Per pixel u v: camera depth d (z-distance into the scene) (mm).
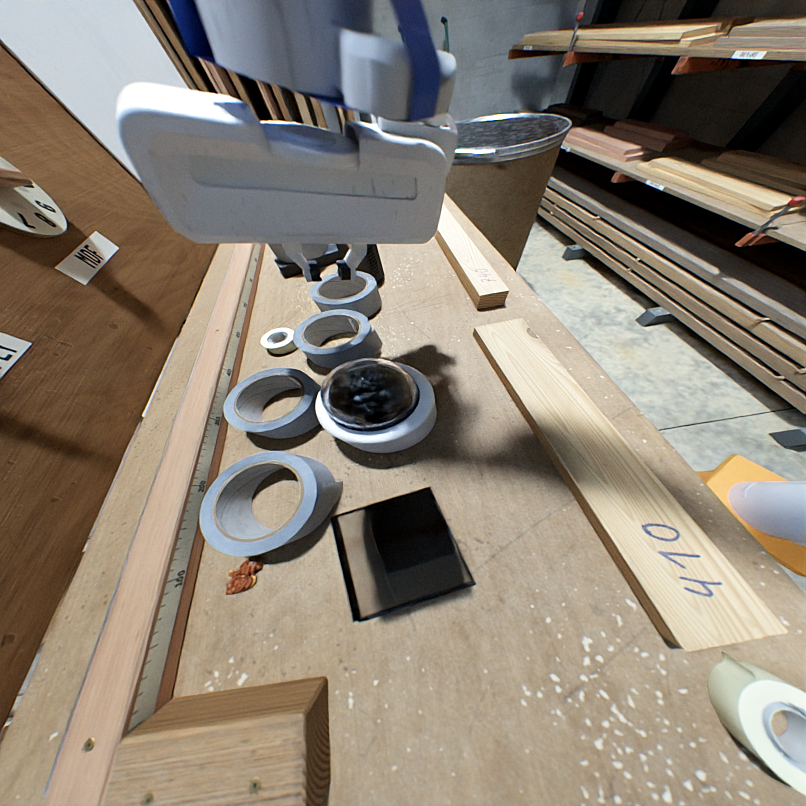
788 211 908
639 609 181
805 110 1146
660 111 1649
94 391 295
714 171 1096
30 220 275
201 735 149
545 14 1967
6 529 210
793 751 137
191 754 146
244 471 233
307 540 231
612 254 1525
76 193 338
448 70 118
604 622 180
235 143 124
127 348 344
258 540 196
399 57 90
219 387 316
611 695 161
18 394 237
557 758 150
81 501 258
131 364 343
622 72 1792
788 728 146
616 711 157
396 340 363
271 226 171
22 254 268
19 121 299
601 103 1989
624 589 188
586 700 161
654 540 187
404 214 192
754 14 1203
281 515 246
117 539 251
